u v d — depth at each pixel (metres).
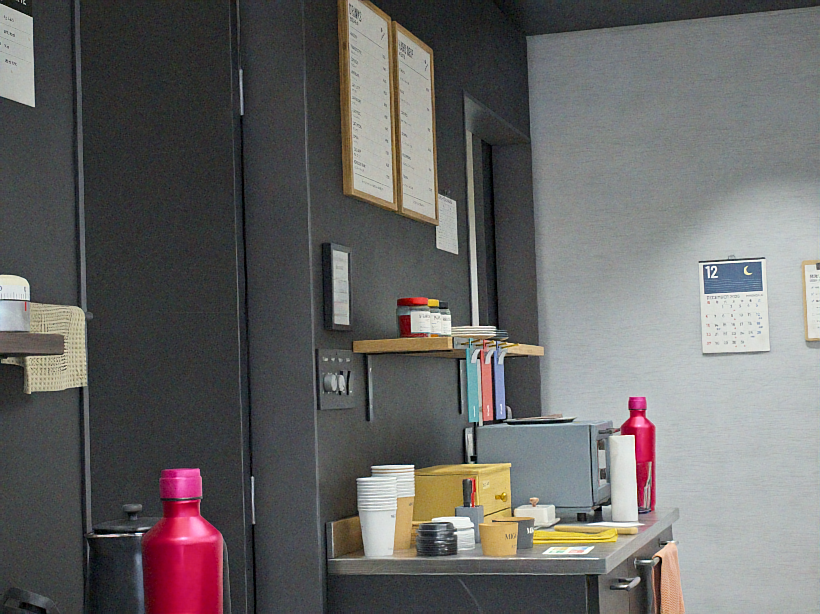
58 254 2.028
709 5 4.767
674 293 4.920
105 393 3.010
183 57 2.993
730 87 4.897
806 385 4.789
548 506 3.528
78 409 2.059
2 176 1.903
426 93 3.791
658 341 4.928
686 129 4.932
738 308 4.855
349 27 3.225
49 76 2.028
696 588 4.859
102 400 3.011
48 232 2.005
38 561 1.940
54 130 2.034
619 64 5.004
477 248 4.961
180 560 1.643
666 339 4.921
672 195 4.935
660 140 4.954
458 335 3.488
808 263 4.799
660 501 4.903
